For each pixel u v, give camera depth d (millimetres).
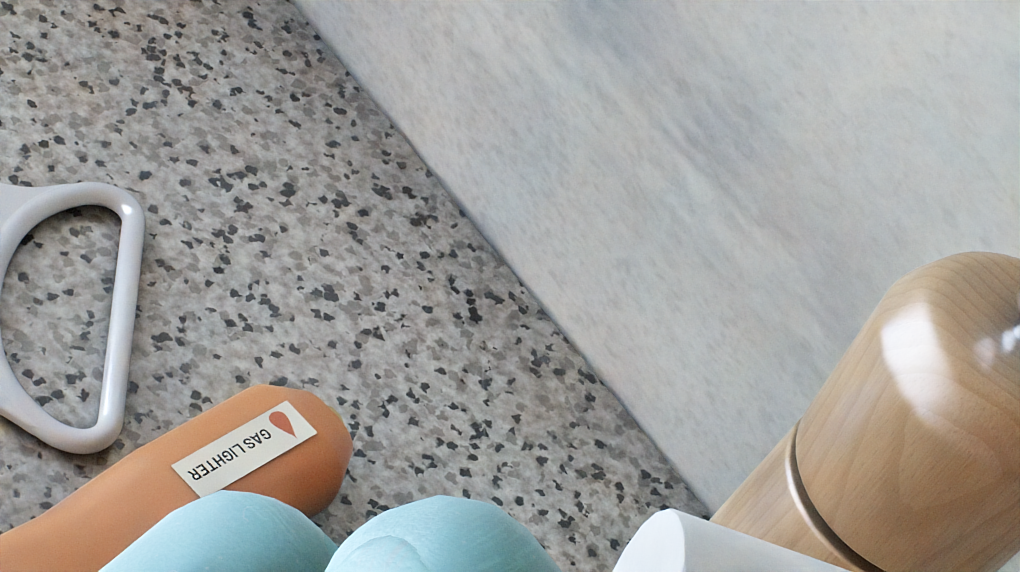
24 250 558
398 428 567
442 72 615
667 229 573
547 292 611
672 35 554
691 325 577
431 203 619
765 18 532
